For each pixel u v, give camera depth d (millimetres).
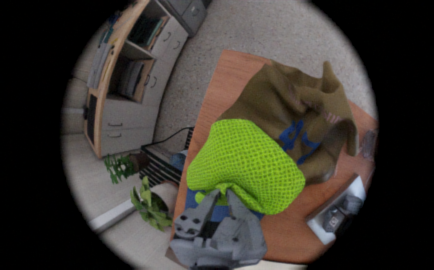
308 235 164
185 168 232
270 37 845
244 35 913
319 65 738
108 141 642
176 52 986
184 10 683
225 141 149
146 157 502
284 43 815
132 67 796
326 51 682
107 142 634
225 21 943
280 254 185
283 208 106
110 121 623
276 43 838
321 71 740
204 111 212
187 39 1080
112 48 441
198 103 1091
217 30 979
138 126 936
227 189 138
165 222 286
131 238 263
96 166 497
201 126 215
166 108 1195
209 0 903
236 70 191
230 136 148
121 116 715
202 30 1023
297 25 730
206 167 165
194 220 69
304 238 167
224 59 195
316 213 151
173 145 1200
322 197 158
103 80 483
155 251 263
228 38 959
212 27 989
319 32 662
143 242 276
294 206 176
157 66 865
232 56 190
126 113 756
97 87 508
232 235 54
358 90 607
